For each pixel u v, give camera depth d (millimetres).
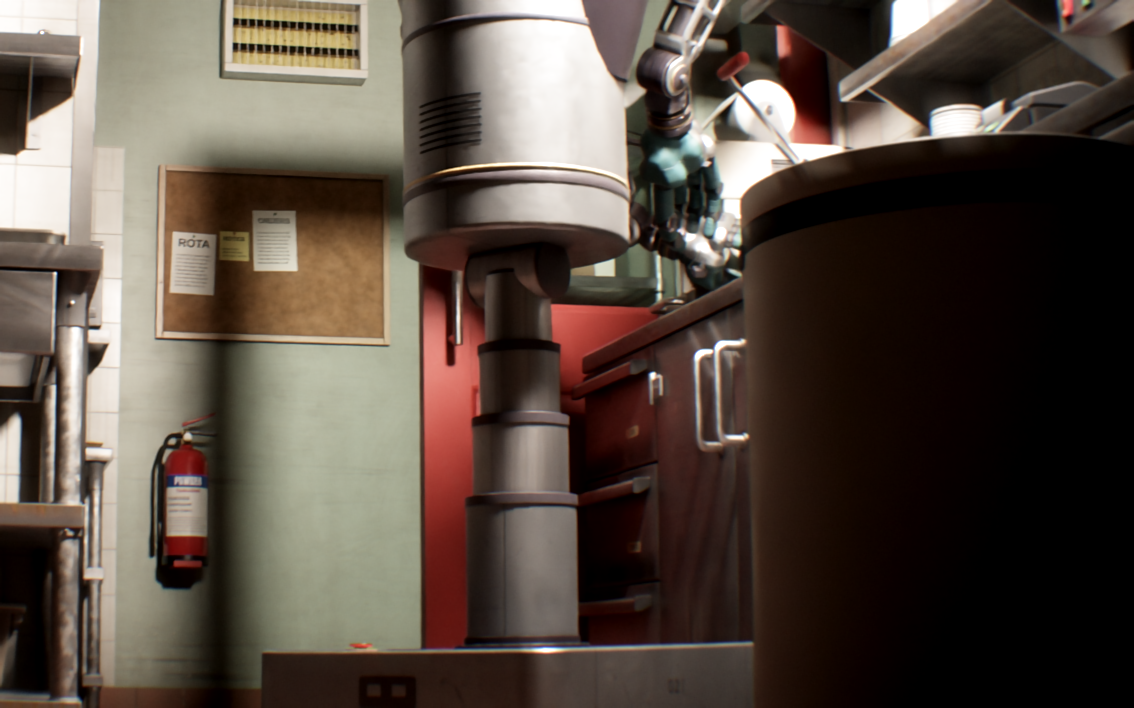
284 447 6429
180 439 6373
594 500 3803
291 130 6700
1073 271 1143
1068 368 1127
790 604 1188
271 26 6717
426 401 4102
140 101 6627
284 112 6711
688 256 3670
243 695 6203
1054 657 1082
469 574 2821
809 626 1167
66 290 2954
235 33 6735
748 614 3072
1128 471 1123
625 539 3705
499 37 2870
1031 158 1158
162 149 6601
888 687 1112
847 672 1135
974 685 1086
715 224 3559
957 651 1095
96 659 5543
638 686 2559
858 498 1153
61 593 2843
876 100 3763
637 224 3716
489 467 2832
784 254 1237
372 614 6345
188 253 6514
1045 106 2731
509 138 2830
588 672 2474
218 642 6231
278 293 6537
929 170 1169
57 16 3834
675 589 3415
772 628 1207
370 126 6756
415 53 2963
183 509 6148
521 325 2885
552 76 2857
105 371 6382
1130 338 1148
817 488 1180
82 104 3797
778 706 1188
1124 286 1155
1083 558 1099
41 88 3787
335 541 6383
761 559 1236
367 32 6733
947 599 1105
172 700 6158
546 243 2905
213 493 6349
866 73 3636
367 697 2589
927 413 1137
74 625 2841
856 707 1124
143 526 6280
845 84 3730
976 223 1152
